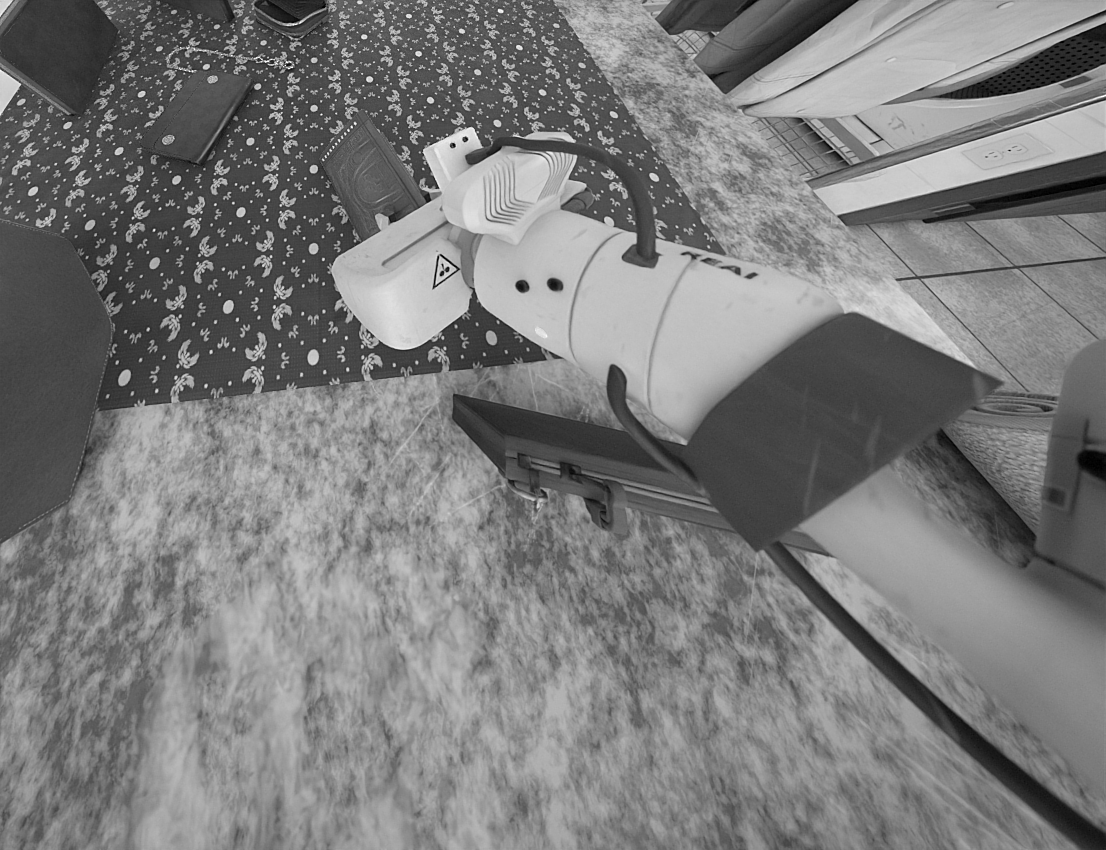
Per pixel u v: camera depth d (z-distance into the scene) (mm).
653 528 227
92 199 362
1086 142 826
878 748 182
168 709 188
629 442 211
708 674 195
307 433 255
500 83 460
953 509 233
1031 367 1021
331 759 180
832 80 512
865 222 1229
